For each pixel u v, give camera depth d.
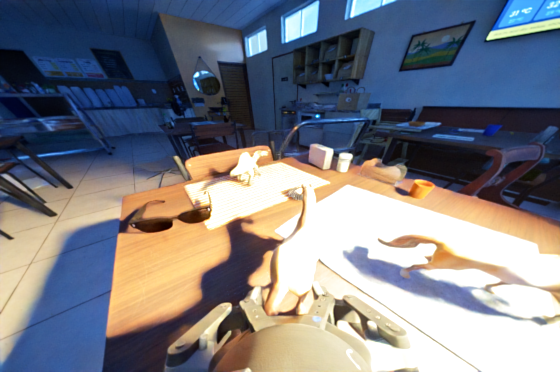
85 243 1.134
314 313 0.113
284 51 3.163
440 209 0.419
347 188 0.517
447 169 1.812
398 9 1.809
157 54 4.364
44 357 0.627
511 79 1.484
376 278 0.258
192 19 3.246
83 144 3.856
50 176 2.189
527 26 1.282
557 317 0.193
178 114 3.597
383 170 0.540
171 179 2.046
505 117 1.571
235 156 0.739
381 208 0.421
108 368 0.177
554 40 1.271
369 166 0.572
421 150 1.913
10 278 0.914
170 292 0.247
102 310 0.767
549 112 1.396
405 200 0.458
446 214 0.401
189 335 0.104
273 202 0.456
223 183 0.566
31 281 0.897
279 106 3.970
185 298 0.239
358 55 2.090
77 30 3.612
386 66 2.108
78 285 0.873
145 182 1.981
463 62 1.641
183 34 3.298
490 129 1.164
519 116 1.512
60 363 0.612
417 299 0.230
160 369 0.176
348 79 2.404
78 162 2.689
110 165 2.537
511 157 0.654
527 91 1.452
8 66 3.974
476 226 0.357
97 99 4.189
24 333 0.694
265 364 0.055
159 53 4.174
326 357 0.059
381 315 0.112
